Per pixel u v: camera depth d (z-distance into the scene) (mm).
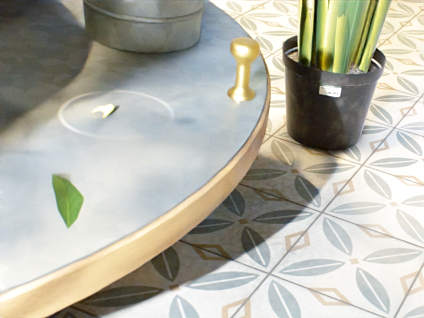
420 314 1125
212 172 814
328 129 1498
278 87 1764
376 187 1429
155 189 770
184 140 867
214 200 817
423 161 1547
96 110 899
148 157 823
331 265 1197
